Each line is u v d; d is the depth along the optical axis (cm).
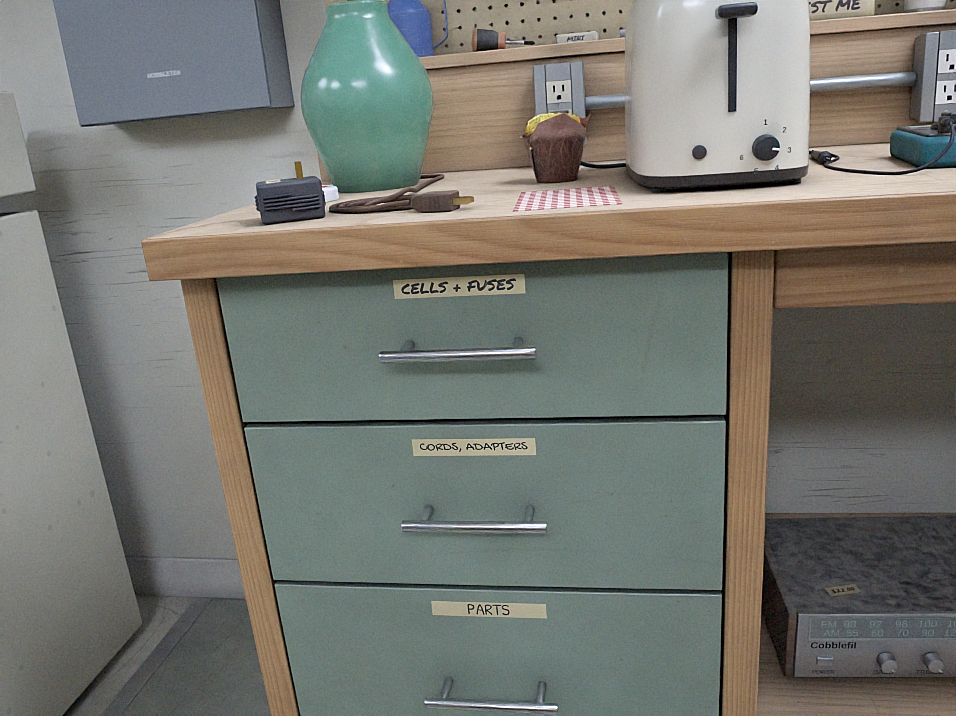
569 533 83.1
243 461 86.8
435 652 91.0
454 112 117.7
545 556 84.5
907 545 113.4
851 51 106.5
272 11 129.1
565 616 86.6
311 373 82.0
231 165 142.9
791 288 72.3
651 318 74.4
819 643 101.8
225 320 81.6
